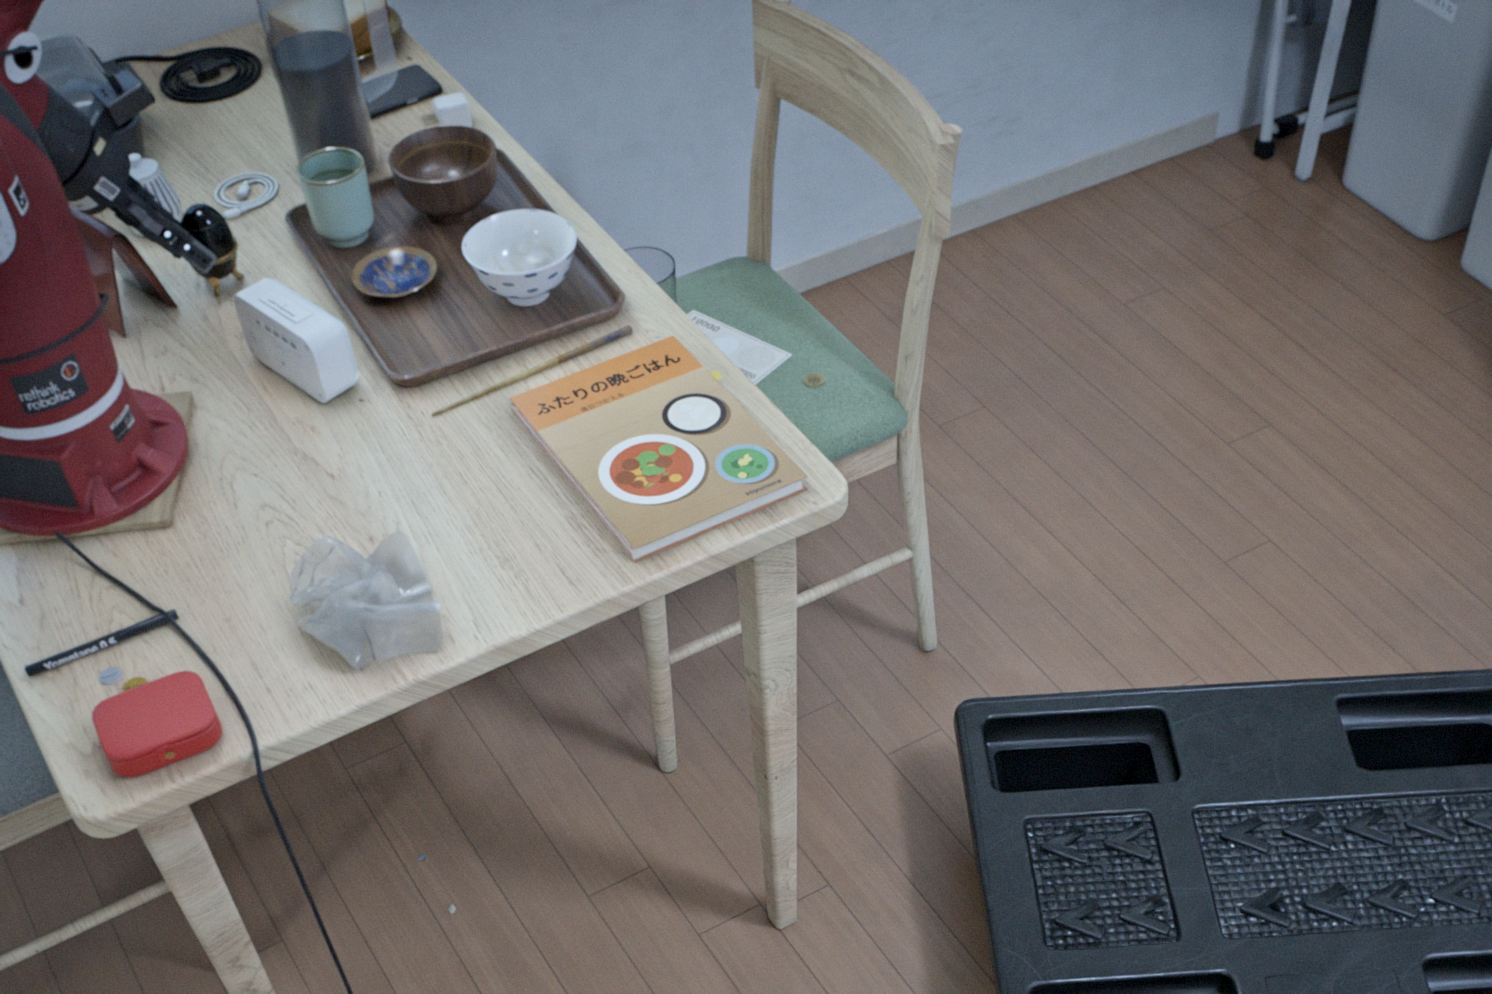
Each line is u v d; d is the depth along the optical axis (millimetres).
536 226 1716
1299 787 2072
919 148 1831
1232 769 2090
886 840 2218
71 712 1414
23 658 1451
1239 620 2437
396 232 1796
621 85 2438
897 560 2236
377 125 1931
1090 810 2056
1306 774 2084
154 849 1463
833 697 2361
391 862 2209
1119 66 2911
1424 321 2837
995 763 2163
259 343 1652
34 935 2151
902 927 2140
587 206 2557
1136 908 1975
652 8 2375
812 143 2692
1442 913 1970
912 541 2225
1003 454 2648
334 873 2200
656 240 2669
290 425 1622
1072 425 2686
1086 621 2439
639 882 2185
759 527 1528
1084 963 1931
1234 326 2830
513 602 1478
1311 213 3021
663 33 2413
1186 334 2818
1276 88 3020
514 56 2318
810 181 2745
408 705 1443
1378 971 1918
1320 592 2468
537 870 2198
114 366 1500
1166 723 2142
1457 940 1942
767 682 1760
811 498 1549
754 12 1967
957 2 2640
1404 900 1984
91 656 1451
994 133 2875
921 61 2687
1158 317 2846
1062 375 2758
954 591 2476
